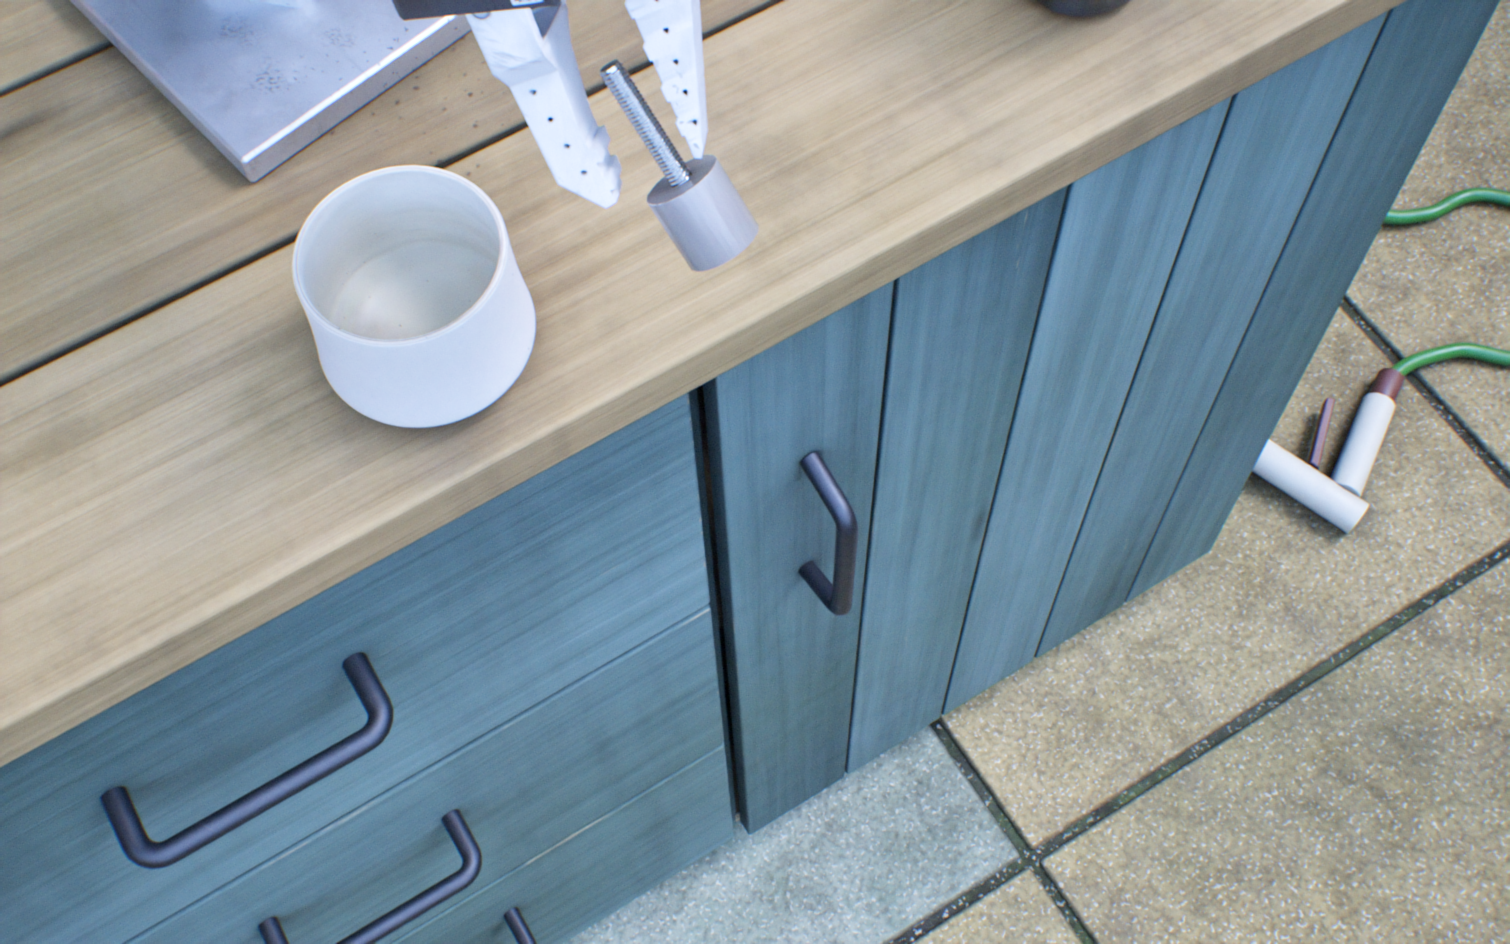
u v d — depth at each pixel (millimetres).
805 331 782
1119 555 1395
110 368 695
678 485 835
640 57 763
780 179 730
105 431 682
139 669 648
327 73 741
